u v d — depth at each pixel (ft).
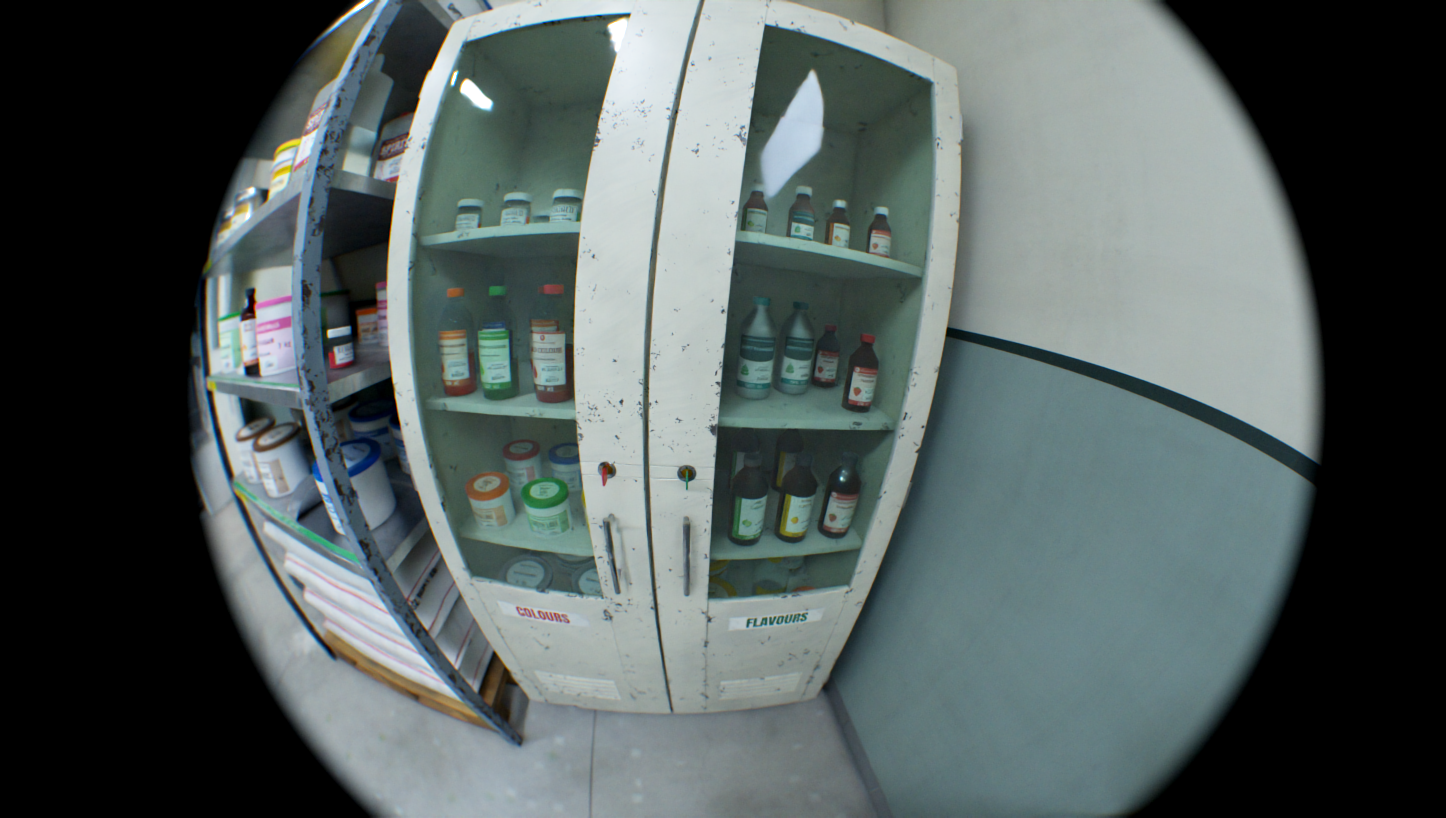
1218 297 0.386
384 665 1.348
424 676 1.499
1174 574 0.492
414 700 1.480
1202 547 0.399
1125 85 0.435
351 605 1.121
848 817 1.529
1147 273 0.714
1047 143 1.058
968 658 1.485
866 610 2.769
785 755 2.343
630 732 2.385
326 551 0.825
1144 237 0.687
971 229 1.794
